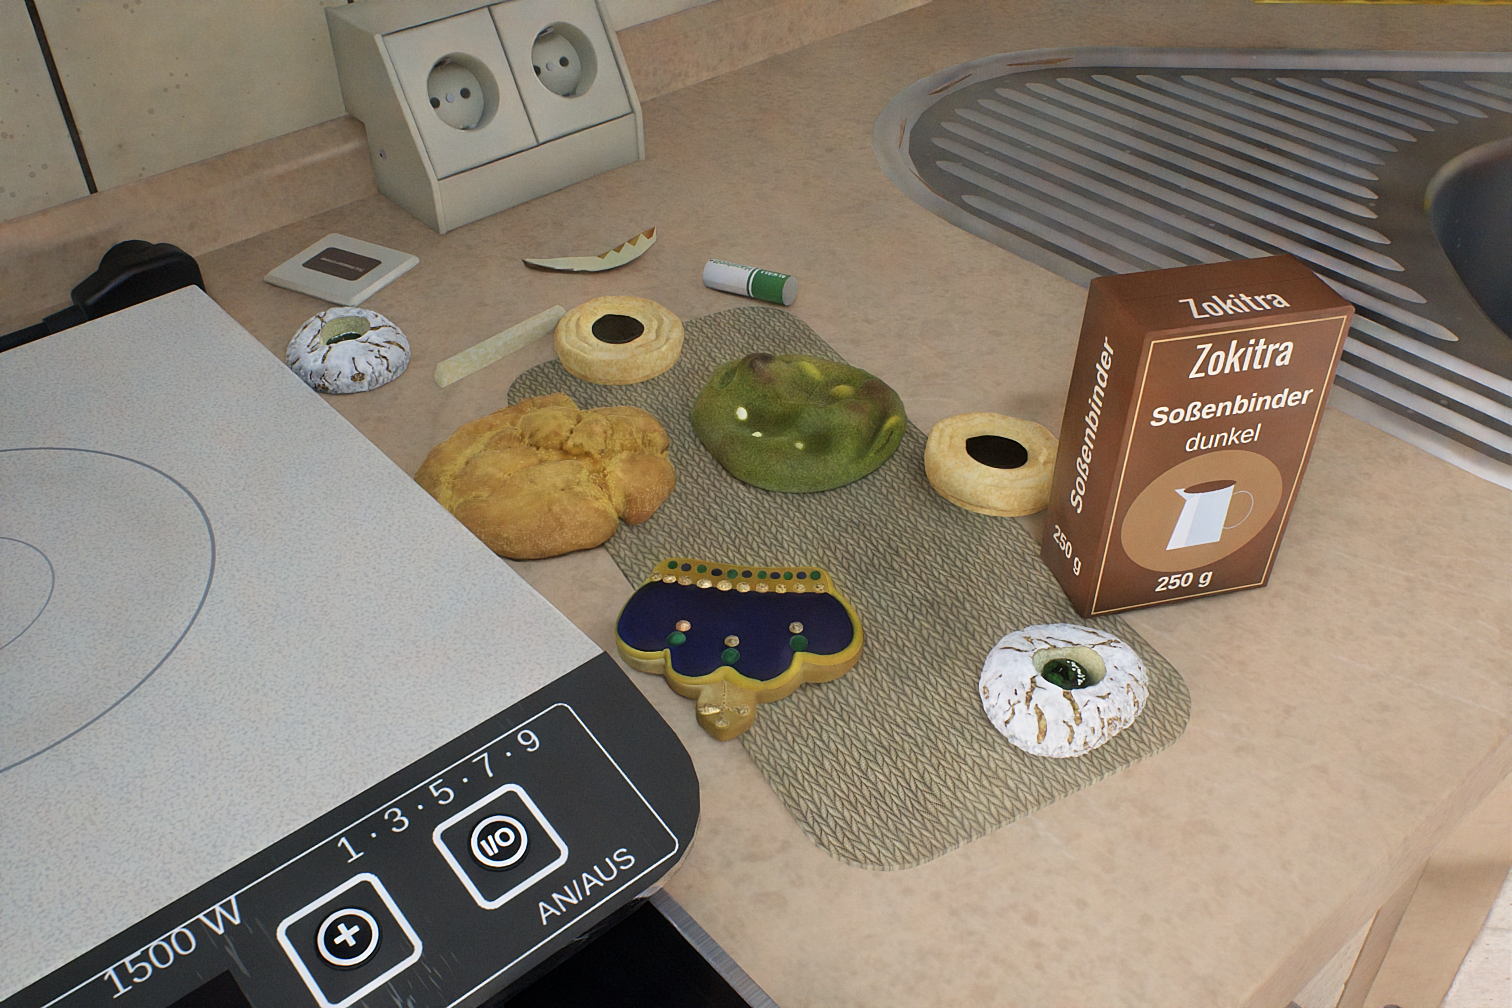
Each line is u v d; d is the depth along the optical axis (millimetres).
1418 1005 680
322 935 358
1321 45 959
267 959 354
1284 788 464
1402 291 711
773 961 417
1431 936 646
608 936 419
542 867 381
